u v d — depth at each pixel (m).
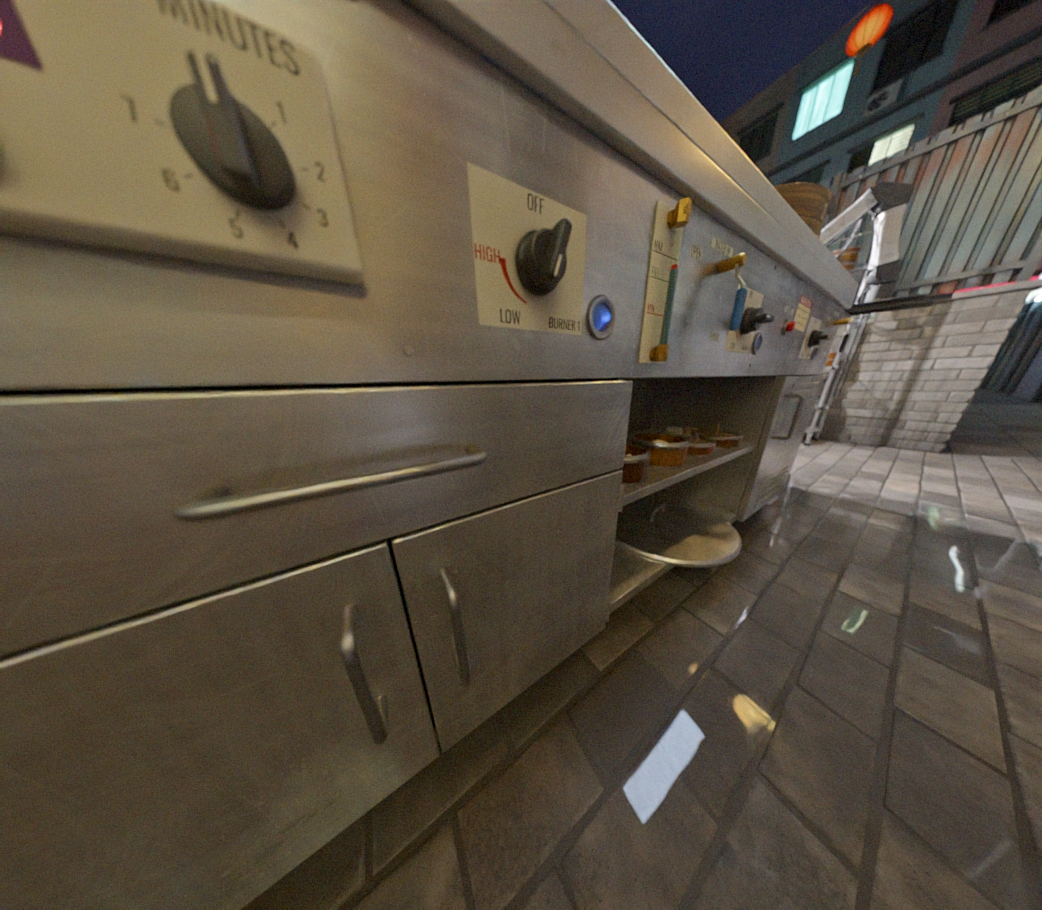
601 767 0.379
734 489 0.845
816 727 0.415
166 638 0.160
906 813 0.332
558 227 0.201
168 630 0.159
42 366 0.118
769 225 0.421
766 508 1.107
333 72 0.141
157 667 0.161
